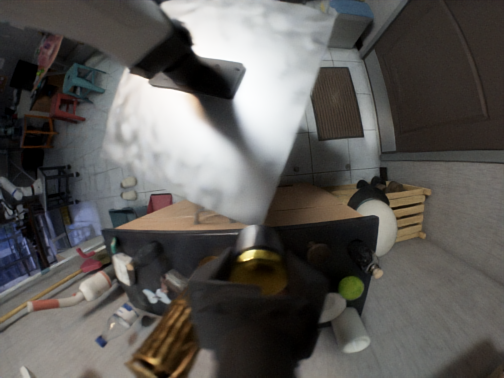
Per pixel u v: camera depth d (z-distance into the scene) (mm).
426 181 625
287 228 311
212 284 110
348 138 1081
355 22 639
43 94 914
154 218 533
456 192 426
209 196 276
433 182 573
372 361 208
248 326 92
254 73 236
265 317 94
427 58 398
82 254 527
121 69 1165
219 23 222
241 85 241
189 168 272
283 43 221
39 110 1024
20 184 1228
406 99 657
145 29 81
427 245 568
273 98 240
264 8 208
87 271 552
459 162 395
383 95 861
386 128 928
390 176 971
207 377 228
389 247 513
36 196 1643
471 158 324
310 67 224
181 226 423
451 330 162
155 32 92
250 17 215
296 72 228
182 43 128
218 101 249
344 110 1048
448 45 252
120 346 255
